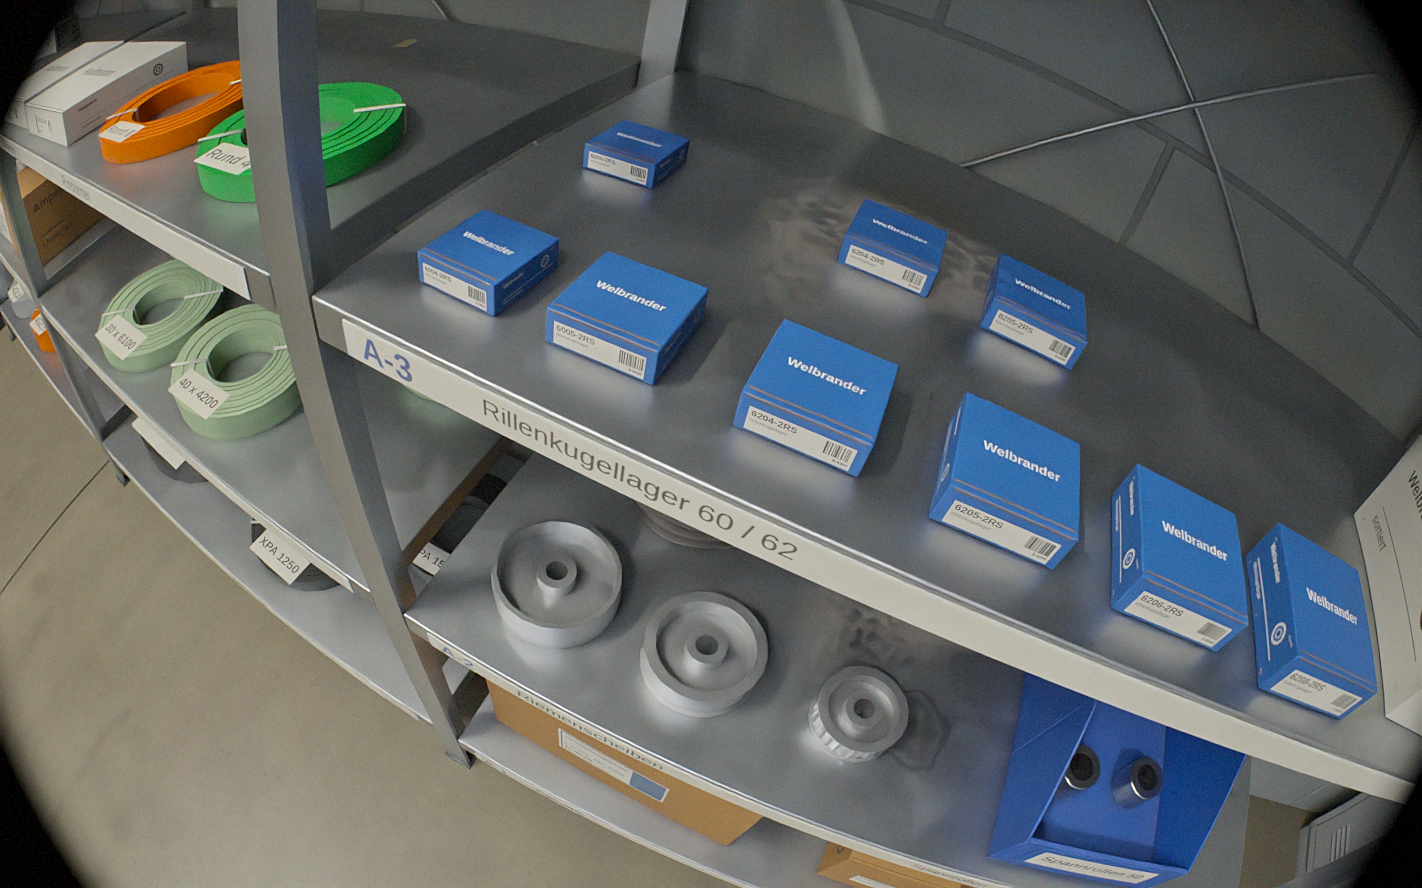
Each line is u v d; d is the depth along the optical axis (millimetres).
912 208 527
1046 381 407
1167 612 283
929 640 687
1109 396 412
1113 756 608
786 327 353
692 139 539
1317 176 456
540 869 887
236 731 893
